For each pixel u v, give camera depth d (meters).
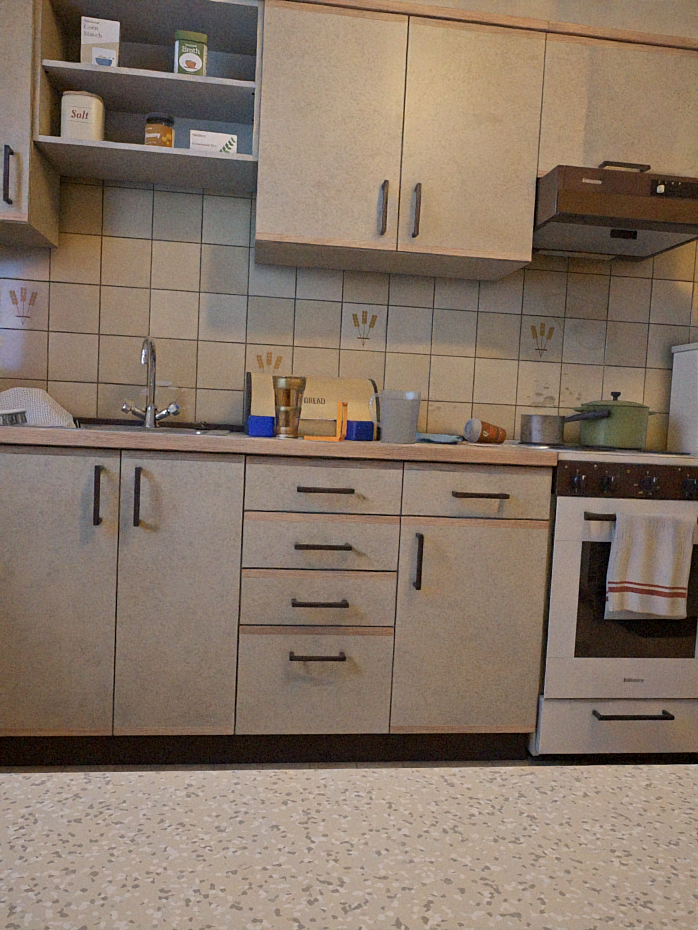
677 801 0.346
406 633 1.936
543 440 2.323
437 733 2.030
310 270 2.405
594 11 2.471
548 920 0.258
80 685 1.838
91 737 1.910
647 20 2.496
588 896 0.272
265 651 1.892
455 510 1.930
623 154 2.189
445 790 0.346
